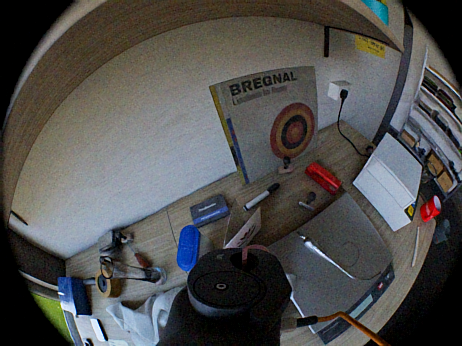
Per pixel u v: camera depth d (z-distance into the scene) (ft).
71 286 0.614
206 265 0.303
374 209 1.126
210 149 1.372
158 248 1.282
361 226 0.957
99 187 0.973
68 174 0.688
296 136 1.512
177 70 0.752
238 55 0.844
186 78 0.823
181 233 0.954
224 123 1.145
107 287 0.822
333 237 0.980
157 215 1.523
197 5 0.234
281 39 0.830
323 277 0.810
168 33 0.533
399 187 0.759
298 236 1.057
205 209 1.447
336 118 2.034
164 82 0.769
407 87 3.187
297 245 1.015
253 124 1.228
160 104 0.864
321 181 1.440
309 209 1.316
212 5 0.268
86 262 1.129
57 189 0.649
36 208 0.467
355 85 1.638
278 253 1.008
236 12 0.445
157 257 1.222
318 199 1.357
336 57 1.122
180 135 1.120
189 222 1.429
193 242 0.901
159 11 0.181
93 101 0.556
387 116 5.503
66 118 0.468
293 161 1.688
